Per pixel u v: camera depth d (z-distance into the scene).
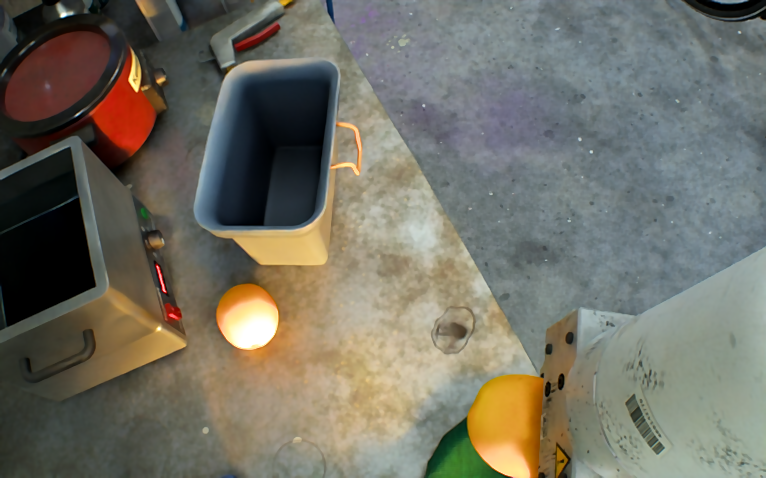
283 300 0.636
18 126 0.633
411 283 0.626
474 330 0.594
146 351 0.580
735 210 1.529
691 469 0.162
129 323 0.516
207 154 0.567
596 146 1.680
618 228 1.554
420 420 0.560
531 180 1.656
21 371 0.482
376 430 0.561
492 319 0.596
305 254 0.611
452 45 1.929
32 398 0.619
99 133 0.670
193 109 0.782
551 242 1.561
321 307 0.627
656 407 0.168
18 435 0.601
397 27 1.999
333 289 0.635
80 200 0.507
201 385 0.604
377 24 2.018
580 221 1.578
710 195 1.560
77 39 0.706
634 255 1.512
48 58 0.698
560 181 1.642
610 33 1.872
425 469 0.538
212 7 1.024
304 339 0.613
